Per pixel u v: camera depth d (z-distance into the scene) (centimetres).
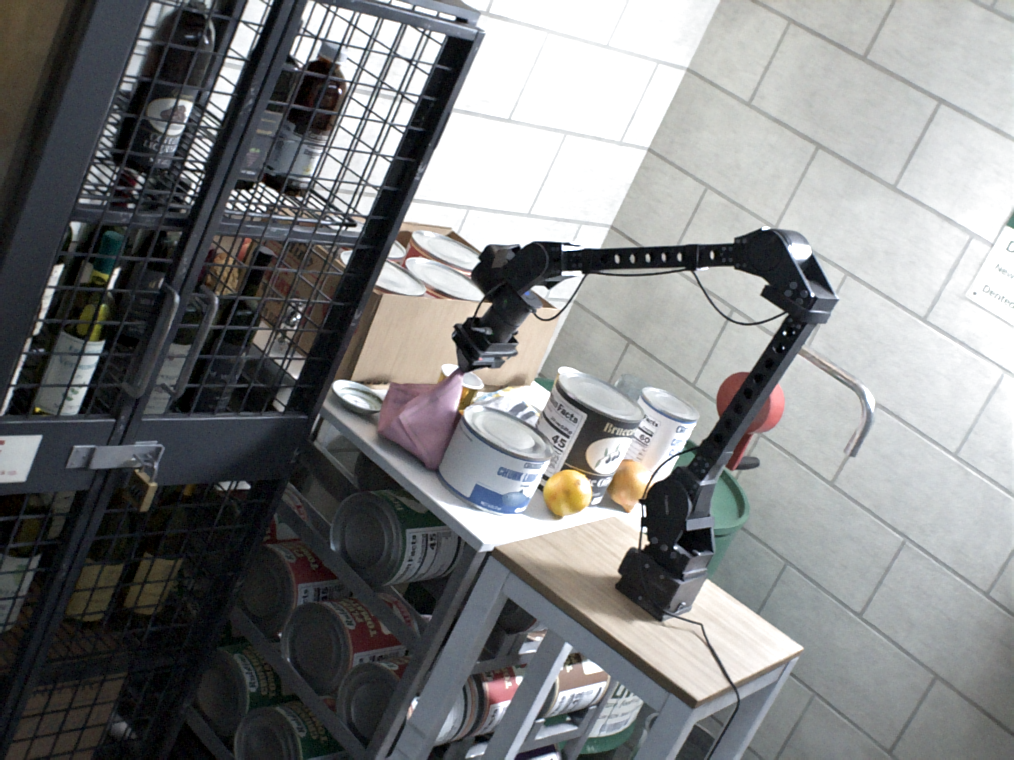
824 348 362.4
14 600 246.4
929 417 347.4
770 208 370.7
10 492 233.0
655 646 236.9
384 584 273.0
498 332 264.4
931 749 347.0
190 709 298.5
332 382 268.7
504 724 284.5
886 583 353.3
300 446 271.9
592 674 307.4
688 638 243.9
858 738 357.2
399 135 329.5
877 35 354.8
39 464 233.9
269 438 265.7
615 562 257.1
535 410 313.9
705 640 245.8
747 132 374.3
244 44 289.7
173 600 303.3
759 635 255.6
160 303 233.8
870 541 355.6
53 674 264.5
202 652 285.2
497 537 256.6
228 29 281.4
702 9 376.1
